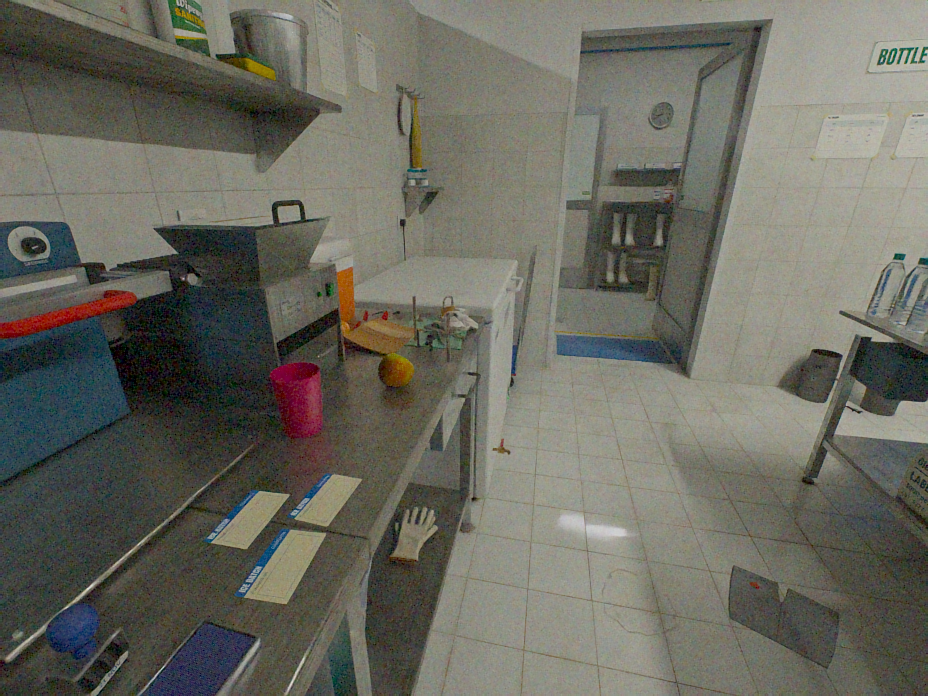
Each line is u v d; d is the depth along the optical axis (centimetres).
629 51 467.3
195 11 77.9
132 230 90.1
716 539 162.7
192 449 66.6
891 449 173.9
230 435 70.3
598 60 476.1
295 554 49.5
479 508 178.0
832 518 173.0
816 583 144.8
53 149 74.8
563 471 201.0
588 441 224.5
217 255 74.5
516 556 155.1
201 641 38.9
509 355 235.8
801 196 244.0
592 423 241.3
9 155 68.8
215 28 90.5
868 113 224.6
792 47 221.4
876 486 154.4
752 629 129.5
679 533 165.4
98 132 81.9
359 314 140.4
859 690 114.2
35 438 62.1
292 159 142.8
